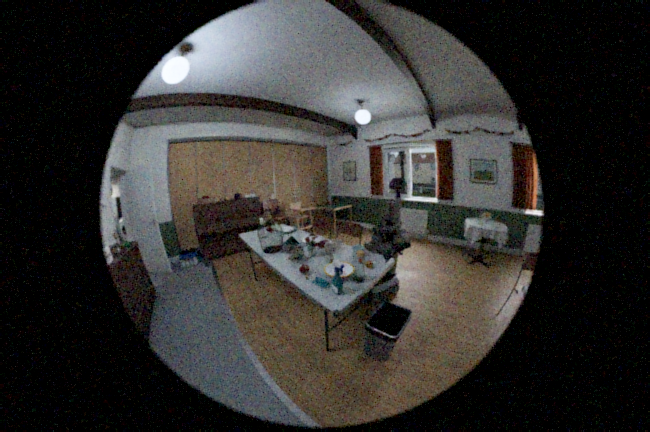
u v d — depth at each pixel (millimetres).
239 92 1815
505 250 1688
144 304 793
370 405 423
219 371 614
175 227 2319
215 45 714
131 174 1345
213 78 1262
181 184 2348
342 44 1041
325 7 513
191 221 2574
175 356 546
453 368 474
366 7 470
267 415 334
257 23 611
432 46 741
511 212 1578
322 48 1117
